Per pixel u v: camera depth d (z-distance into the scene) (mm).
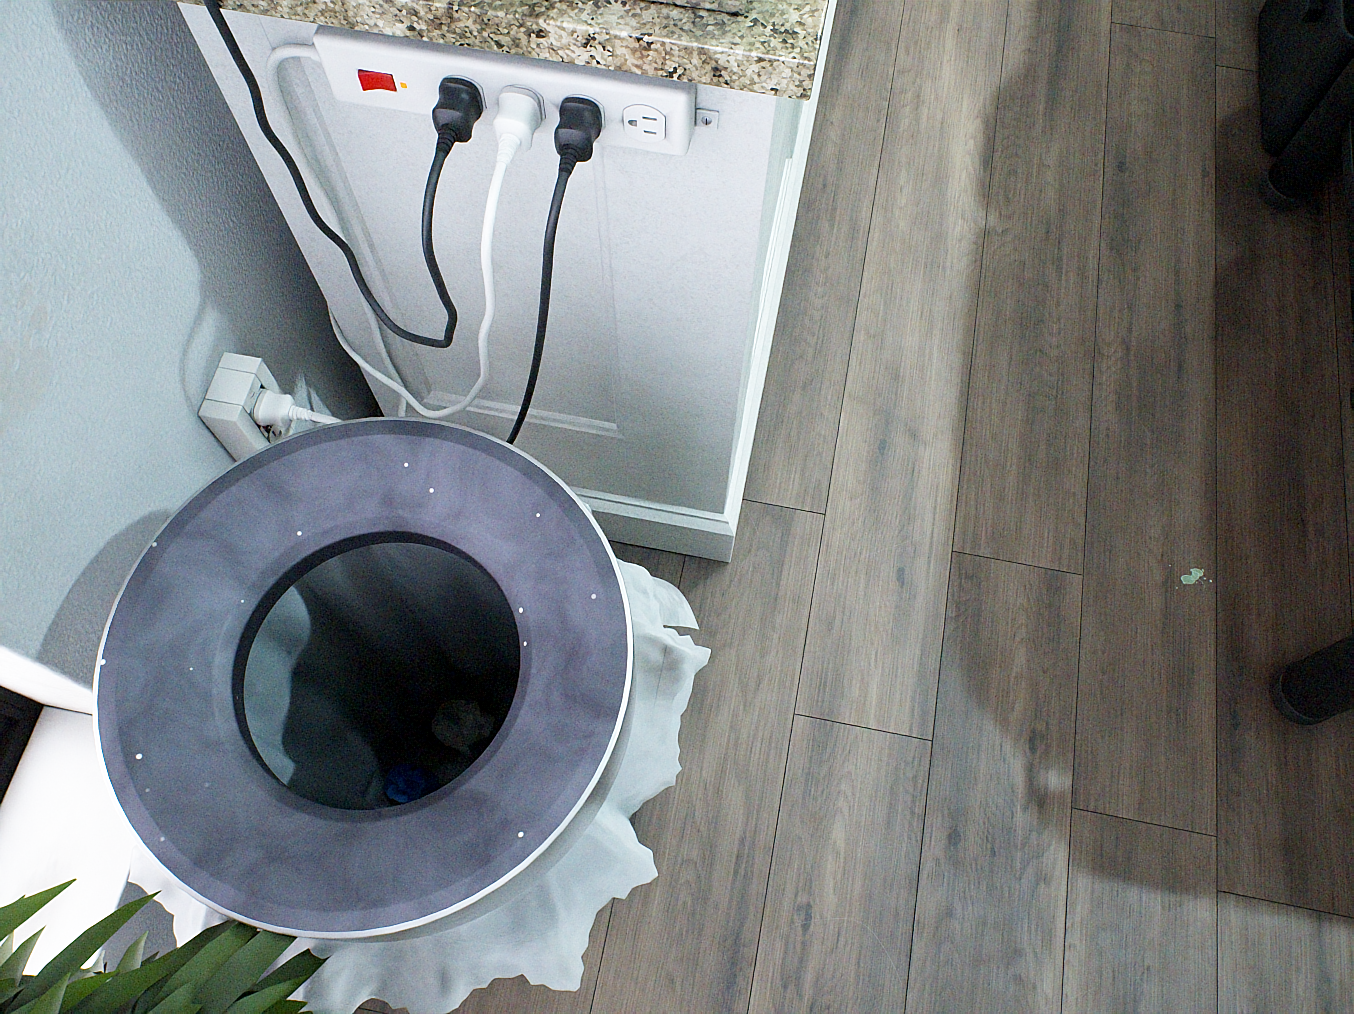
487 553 796
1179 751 1393
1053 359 1625
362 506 806
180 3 755
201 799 713
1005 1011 1270
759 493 1533
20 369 757
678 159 800
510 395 1223
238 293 1036
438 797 728
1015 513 1524
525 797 712
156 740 725
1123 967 1290
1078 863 1337
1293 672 1375
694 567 1487
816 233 1713
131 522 928
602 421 1236
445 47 712
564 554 779
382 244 998
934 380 1609
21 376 759
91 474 860
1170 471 1553
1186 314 1659
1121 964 1292
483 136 836
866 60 1859
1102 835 1351
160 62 850
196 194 934
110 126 805
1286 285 1682
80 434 837
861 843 1344
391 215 953
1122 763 1386
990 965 1290
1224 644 1451
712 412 1143
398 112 830
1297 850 1346
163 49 851
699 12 656
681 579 1480
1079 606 1470
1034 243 1710
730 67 656
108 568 907
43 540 816
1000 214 1732
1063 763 1386
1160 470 1553
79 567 867
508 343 1117
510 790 718
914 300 1665
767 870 1330
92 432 851
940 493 1535
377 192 927
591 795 714
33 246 747
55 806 1025
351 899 682
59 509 828
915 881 1327
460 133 723
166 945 1137
